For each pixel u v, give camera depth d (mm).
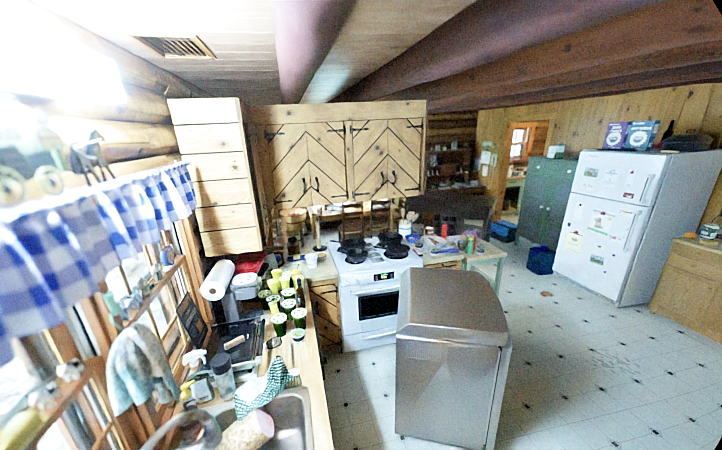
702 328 2691
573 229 3430
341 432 2007
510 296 3458
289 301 1801
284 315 1666
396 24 1035
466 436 1808
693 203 2821
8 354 474
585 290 3440
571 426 1994
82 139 852
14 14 676
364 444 1925
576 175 3325
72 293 635
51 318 558
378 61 1597
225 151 1611
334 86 2450
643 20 945
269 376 1369
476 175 6249
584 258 3344
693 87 2906
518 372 2418
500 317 1637
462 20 904
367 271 2355
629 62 1501
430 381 1720
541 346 2682
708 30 827
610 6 568
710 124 2818
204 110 1523
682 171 2654
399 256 2531
